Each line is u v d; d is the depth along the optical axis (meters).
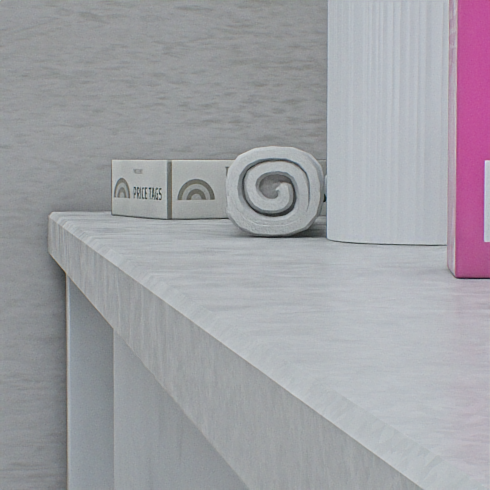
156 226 0.765
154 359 0.416
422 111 0.593
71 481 0.974
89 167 0.991
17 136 0.980
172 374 0.379
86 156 0.990
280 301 0.362
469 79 0.426
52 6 0.980
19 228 0.984
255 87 1.009
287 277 0.435
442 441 0.182
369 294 0.380
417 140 0.595
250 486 0.274
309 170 0.651
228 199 0.654
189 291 0.389
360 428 0.201
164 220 0.840
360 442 0.197
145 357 0.437
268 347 0.273
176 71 0.998
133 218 0.868
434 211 0.595
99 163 0.992
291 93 1.014
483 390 0.222
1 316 0.985
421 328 0.304
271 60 1.010
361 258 0.519
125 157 0.995
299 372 0.244
